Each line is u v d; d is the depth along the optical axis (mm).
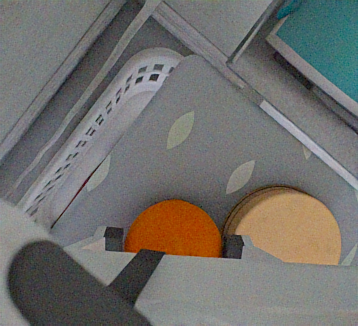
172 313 122
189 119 252
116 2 967
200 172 258
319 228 256
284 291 164
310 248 257
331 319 153
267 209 247
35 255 64
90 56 1076
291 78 272
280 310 154
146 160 250
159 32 1102
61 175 1049
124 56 1093
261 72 268
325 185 277
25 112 942
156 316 122
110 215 251
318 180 276
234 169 263
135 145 248
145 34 1096
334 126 284
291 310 154
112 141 1112
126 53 1093
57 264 67
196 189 259
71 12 679
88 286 70
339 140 286
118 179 249
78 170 1105
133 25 298
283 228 251
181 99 250
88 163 1107
